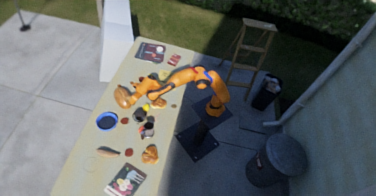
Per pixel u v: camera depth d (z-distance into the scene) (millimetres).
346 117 1799
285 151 2062
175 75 1583
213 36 4241
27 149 2127
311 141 2214
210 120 2049
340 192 1618
